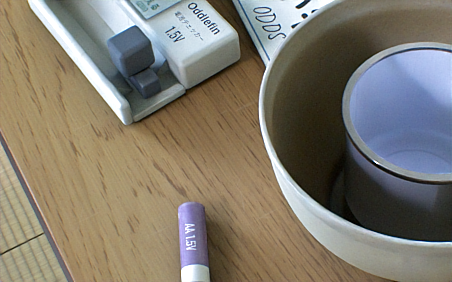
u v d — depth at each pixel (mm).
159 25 575
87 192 538
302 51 470
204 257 489
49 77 596
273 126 454
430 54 465
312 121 502
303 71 481
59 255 515
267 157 541
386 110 501
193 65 560
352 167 456
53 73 598
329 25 474
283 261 498
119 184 539
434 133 518
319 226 414
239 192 528
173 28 572
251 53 593
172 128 561
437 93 489
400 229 460
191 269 482
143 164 546
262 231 510
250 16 606
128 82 577
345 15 476
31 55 610
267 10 608
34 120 575
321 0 609
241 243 507
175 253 507
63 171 549
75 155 555
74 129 568
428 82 484
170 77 576
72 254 513
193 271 481
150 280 498
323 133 509
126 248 512
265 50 587
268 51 586
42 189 542
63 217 528
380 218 462
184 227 499
